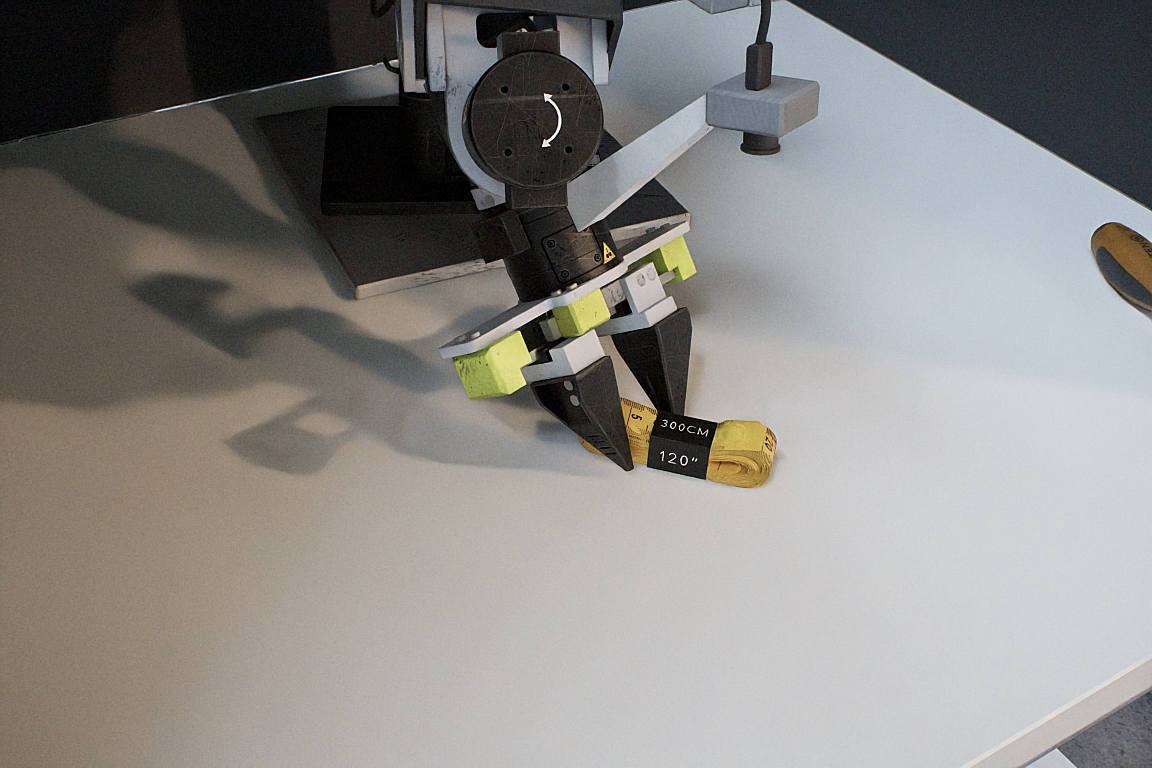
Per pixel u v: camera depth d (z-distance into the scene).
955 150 0.942
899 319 0.776
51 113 0.889
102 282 0.765
